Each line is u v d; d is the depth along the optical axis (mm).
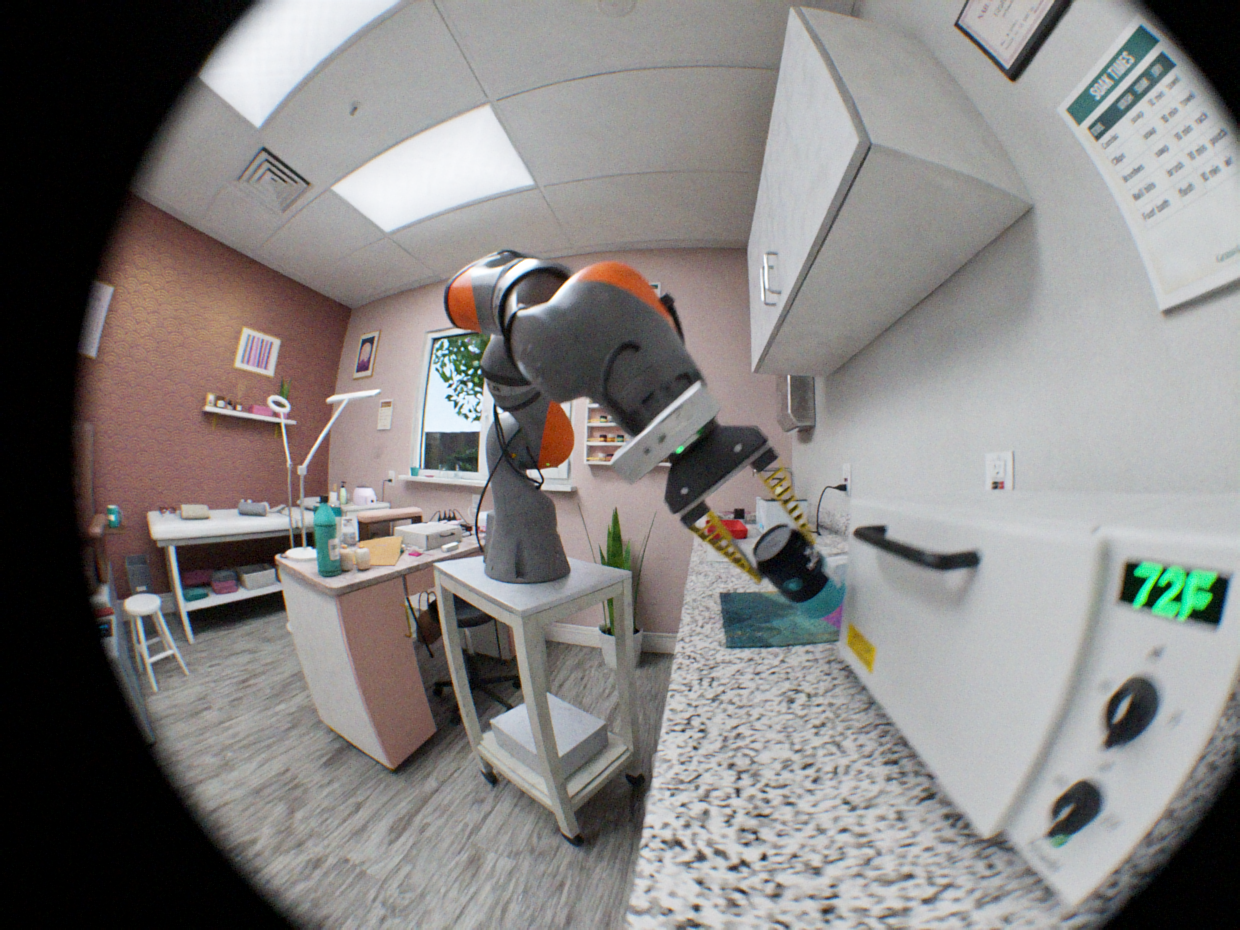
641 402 306
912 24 315
